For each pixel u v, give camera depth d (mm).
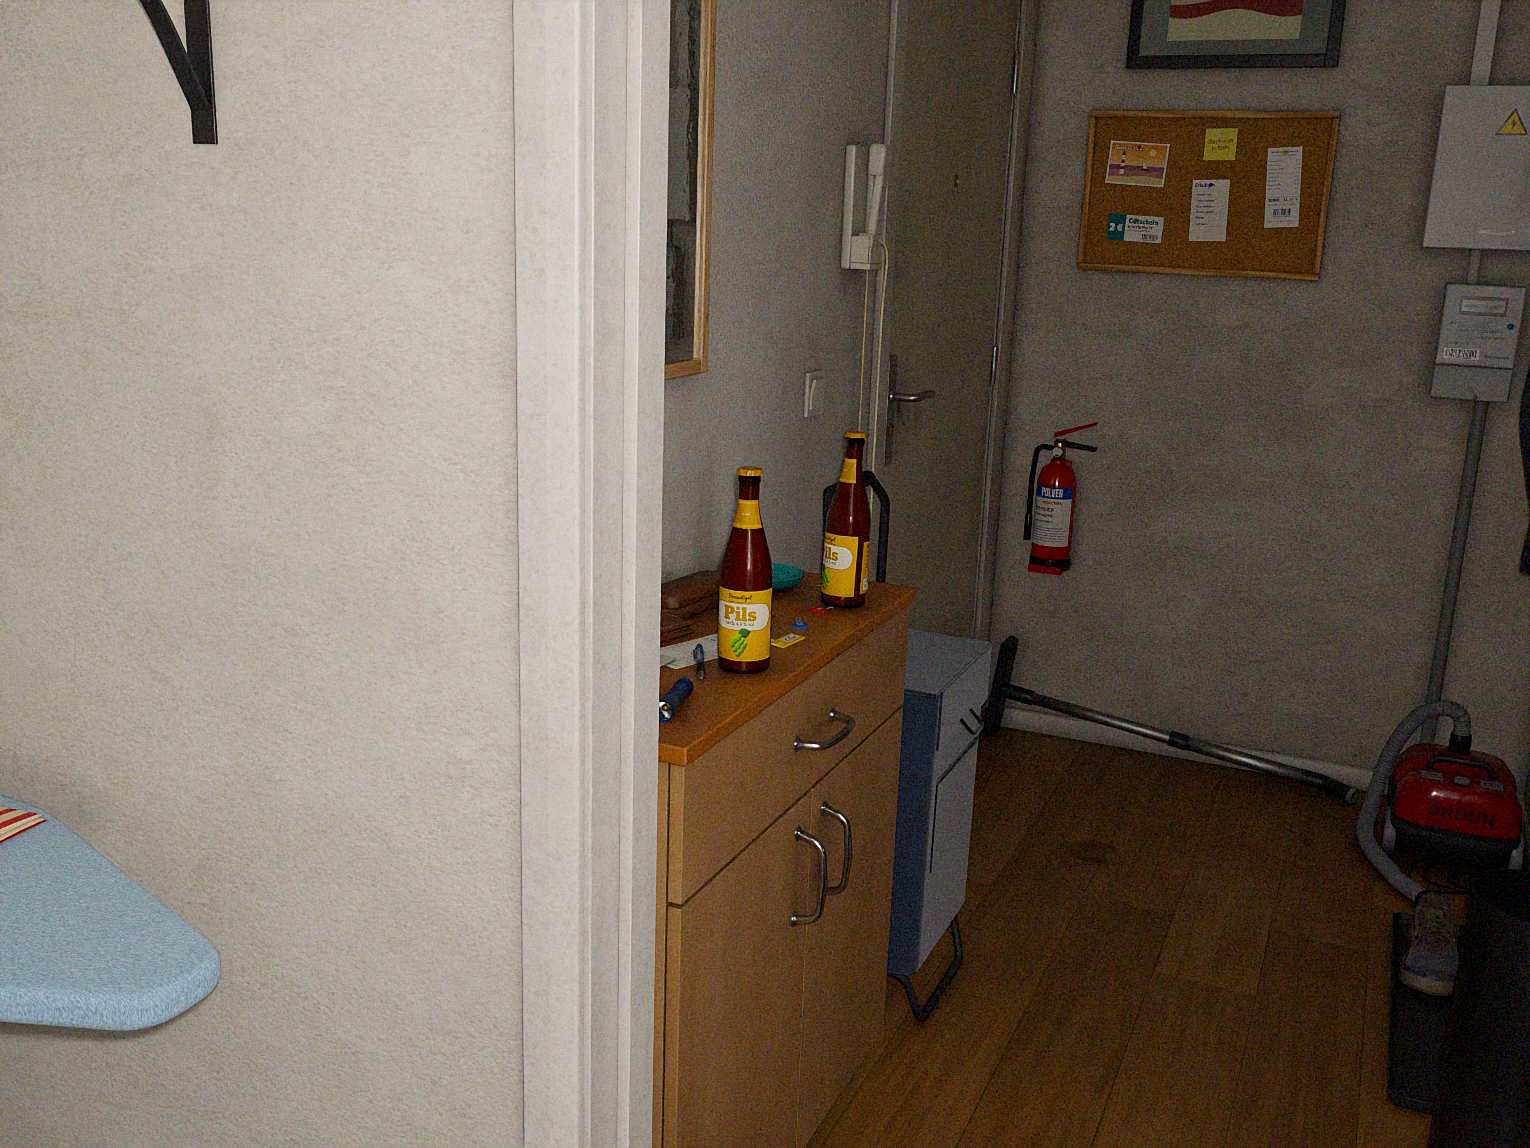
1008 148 3558
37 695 1329
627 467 1066
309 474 1135
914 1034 2524
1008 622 4022
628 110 1003
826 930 2065
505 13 974
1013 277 3760
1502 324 3290
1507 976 2025
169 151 1123
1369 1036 2569
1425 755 3435
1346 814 3549
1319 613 3668
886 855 2296
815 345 2550
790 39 2279
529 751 1089
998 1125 2278
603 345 1018
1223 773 3789
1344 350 3509
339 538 1137
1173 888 3118
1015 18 3465
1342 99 3392
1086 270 3724
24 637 1319
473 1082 1205
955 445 3482
